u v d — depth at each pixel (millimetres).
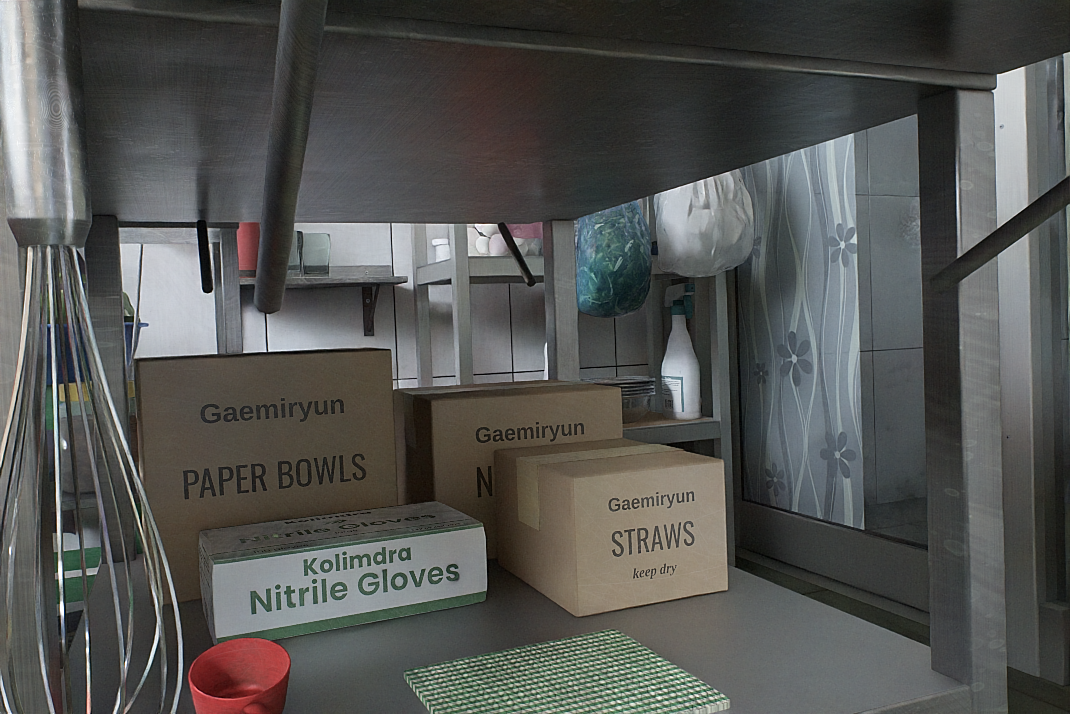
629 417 1717
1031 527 1190
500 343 1888
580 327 1963
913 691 530
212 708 492
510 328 1900
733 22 418
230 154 635
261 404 792
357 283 1646
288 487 803
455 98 505
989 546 538
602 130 603
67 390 262
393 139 606
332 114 531
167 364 759
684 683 545
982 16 424
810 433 1690
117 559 917
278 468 799
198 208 889
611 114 558
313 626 674
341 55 419
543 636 649
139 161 647
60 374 1266
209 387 773
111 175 696
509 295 1898
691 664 585
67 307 245
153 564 756
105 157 628
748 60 466
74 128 246
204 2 366
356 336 1766
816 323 1659
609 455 778
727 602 710
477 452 862
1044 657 1186
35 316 242
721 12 404
